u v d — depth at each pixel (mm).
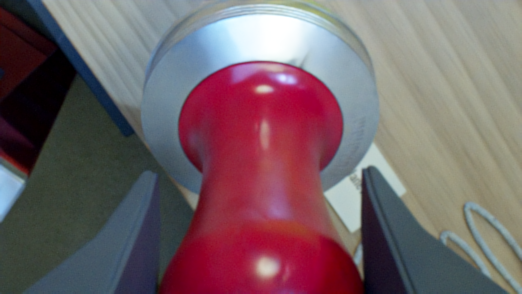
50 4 336
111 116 528
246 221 163
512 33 344
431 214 342
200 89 213
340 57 210
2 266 1248
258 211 167
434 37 342
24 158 406
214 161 195
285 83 208
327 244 161
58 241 1252
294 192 176
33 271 1250
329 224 172
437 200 342
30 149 433
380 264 149
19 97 556
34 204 1250
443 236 340
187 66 214
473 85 343
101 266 140
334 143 217
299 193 177
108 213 1255
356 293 158
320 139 209
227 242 159
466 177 343
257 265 154
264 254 155
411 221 148
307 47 209
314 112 209
